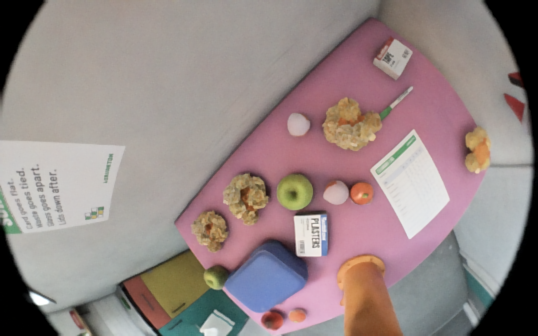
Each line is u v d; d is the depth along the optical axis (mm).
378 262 273
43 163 63
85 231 178
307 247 320
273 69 268
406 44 253
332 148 335
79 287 229
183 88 178
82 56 58
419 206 252
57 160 83
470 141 166
